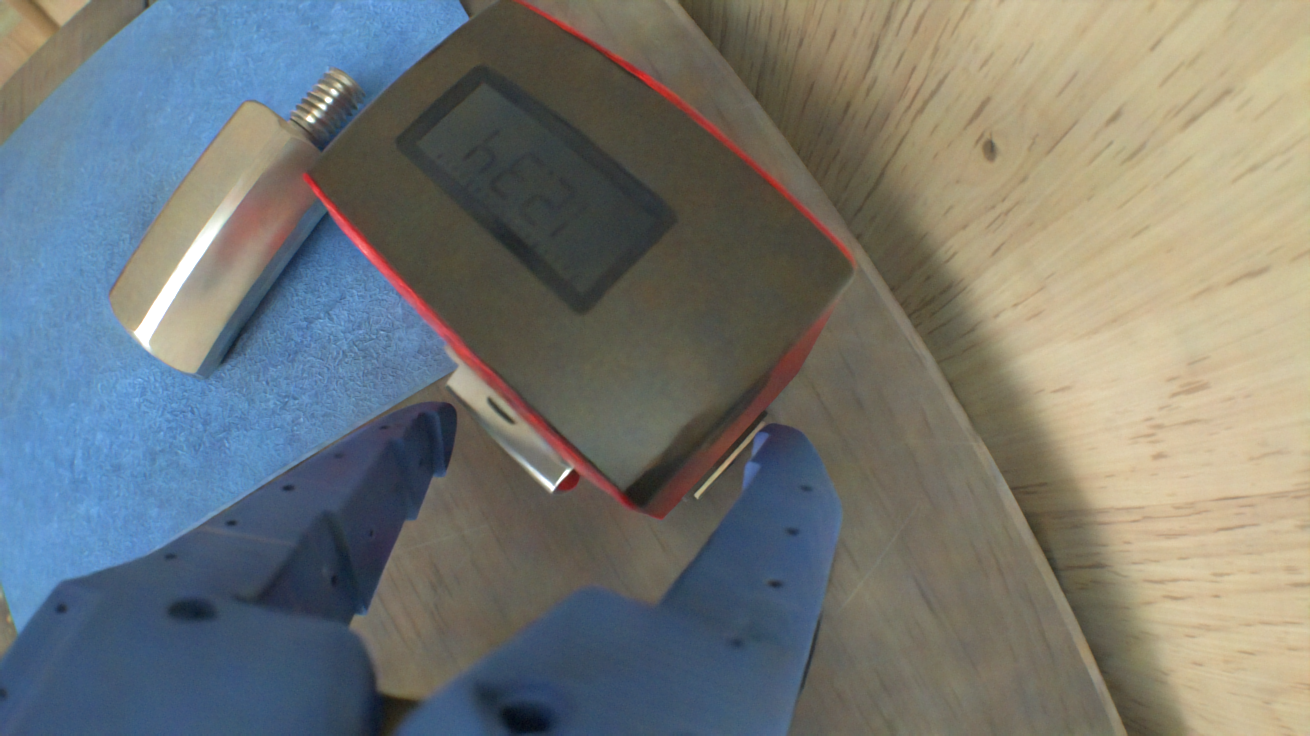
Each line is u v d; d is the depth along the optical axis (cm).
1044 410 15.5
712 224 8.5
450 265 8.4
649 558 14.6
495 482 15.0
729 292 8.4
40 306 15.7
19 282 16.0
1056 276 12.7
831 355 15.4
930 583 14.3
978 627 14.0
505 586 14.5
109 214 16.3
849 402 15.2
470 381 10.2
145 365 15.2
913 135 15.0
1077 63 9.1
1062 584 18.4
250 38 17.4
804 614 6.6
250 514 7.3
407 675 14.0
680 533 14.7
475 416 10.2
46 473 14.6
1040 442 16.4
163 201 16.3
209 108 16.9
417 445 10.1
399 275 8.6
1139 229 9.7
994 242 14.3
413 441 9.9
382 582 14.5
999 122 11.9
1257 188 6.9
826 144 19.4
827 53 16.4
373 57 17.0
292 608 6.6
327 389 15.0
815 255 8.6
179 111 16.9
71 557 14.1
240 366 15.2
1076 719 13.3
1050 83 10.0
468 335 8.2
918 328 20.2
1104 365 12.4
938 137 14.1
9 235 16.4
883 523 14.6
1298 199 6.2
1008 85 11.1
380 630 14.3
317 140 14.6
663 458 8.2
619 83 8.9
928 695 13.7
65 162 16.9
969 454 14.9
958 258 16.1
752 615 6.5
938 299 18.1
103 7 19.0
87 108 17.3
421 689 14.0
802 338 9.6
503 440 10.1
